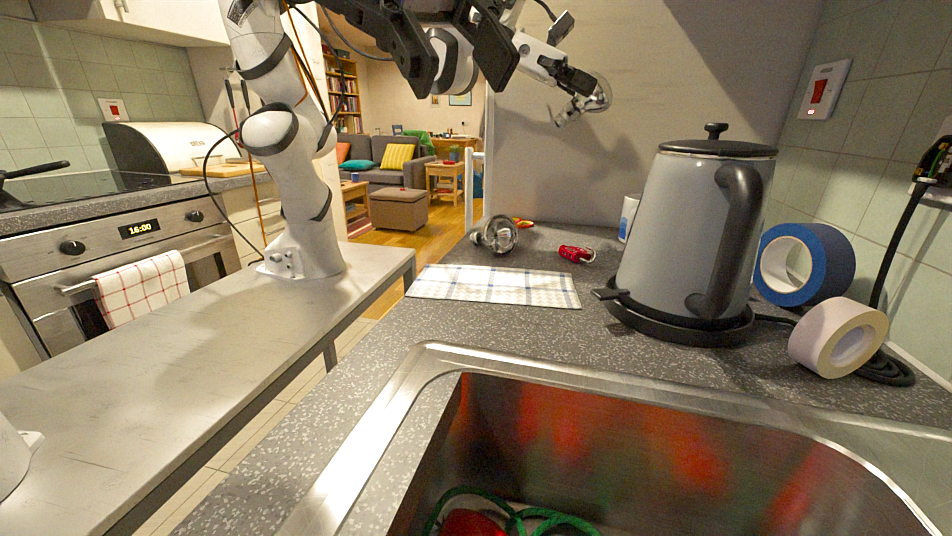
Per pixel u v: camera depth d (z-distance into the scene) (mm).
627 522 388
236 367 592
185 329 692
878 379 369
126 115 1542
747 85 706
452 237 3660
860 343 369
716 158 370
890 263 424
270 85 759
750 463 330
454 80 684
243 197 1494
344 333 2039
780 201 692
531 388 364
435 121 7028
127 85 1541
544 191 884
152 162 1441
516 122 840
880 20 510
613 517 390
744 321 443
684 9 687
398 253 1085
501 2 270
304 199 841
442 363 382
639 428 347
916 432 309
